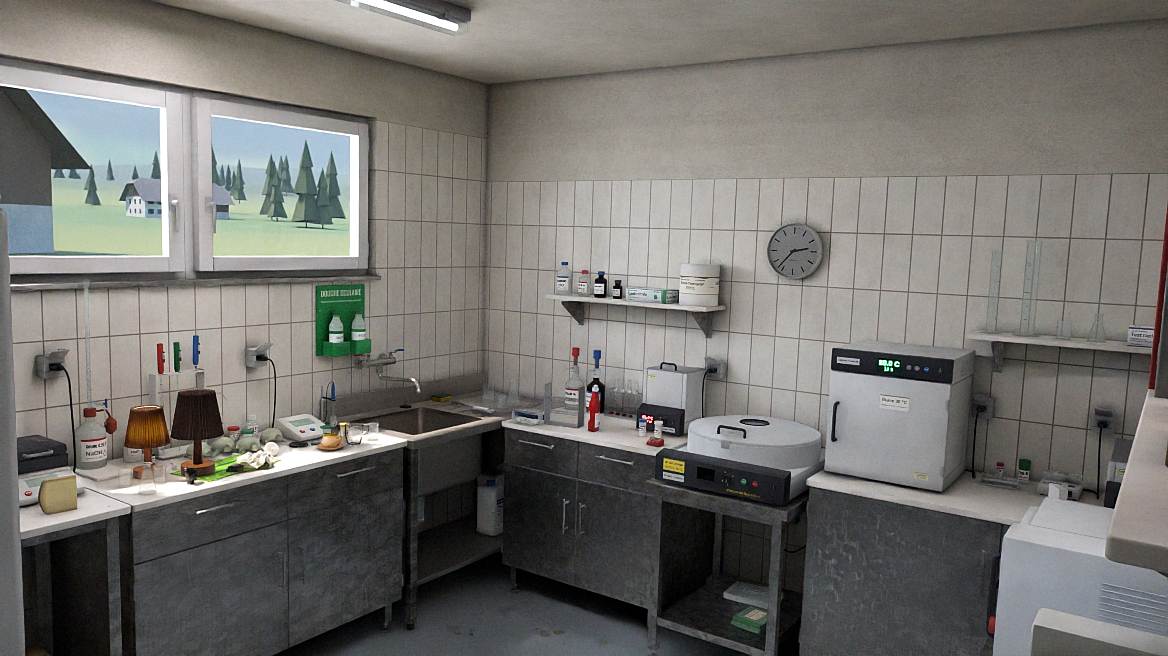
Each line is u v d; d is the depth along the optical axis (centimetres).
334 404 429.6
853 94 386.0
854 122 386.6
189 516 307.8
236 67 372.8
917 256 375.4
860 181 387.0
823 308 400.8
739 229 421.7
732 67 417.8
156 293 352.6
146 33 339.9
